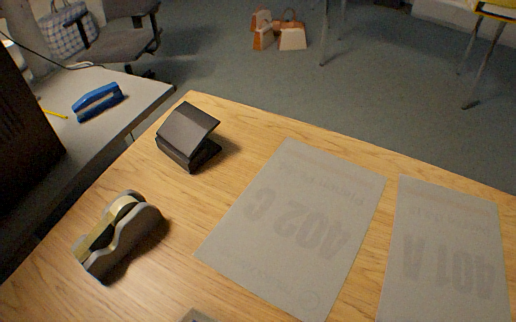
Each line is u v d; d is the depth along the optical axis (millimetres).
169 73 2192
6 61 381
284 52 2376
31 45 745
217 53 2391
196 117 538
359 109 1833
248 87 2014
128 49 1520
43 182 520
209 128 516
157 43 1625
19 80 412
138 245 432
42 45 779
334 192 497
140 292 380
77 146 592
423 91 1996
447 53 2492
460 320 333
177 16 3129
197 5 3382
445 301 355
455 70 2257
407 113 1809
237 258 419
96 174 1492
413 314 348
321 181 514
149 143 591
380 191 495
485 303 344
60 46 2429
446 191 490
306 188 504
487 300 347
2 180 433
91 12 2913
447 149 1579
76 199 1374
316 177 520
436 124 1736
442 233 432
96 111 667
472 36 1924
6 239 426
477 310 339
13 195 461
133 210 406
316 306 367
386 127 1712
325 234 443
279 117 638
